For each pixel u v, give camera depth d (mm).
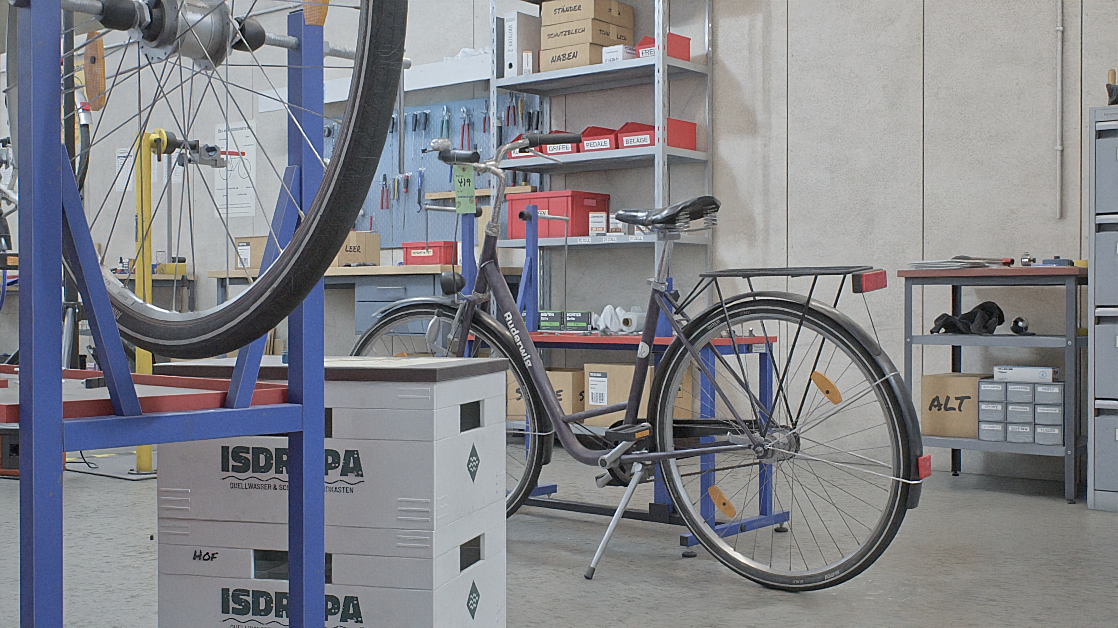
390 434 1664
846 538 3734
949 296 5195
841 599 2965
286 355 1744
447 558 1698
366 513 1673
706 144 5905
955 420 4711
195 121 8402
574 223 5988
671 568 3312
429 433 1650
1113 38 4788
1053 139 4930
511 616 2804
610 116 6266
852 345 2859
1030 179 4986
